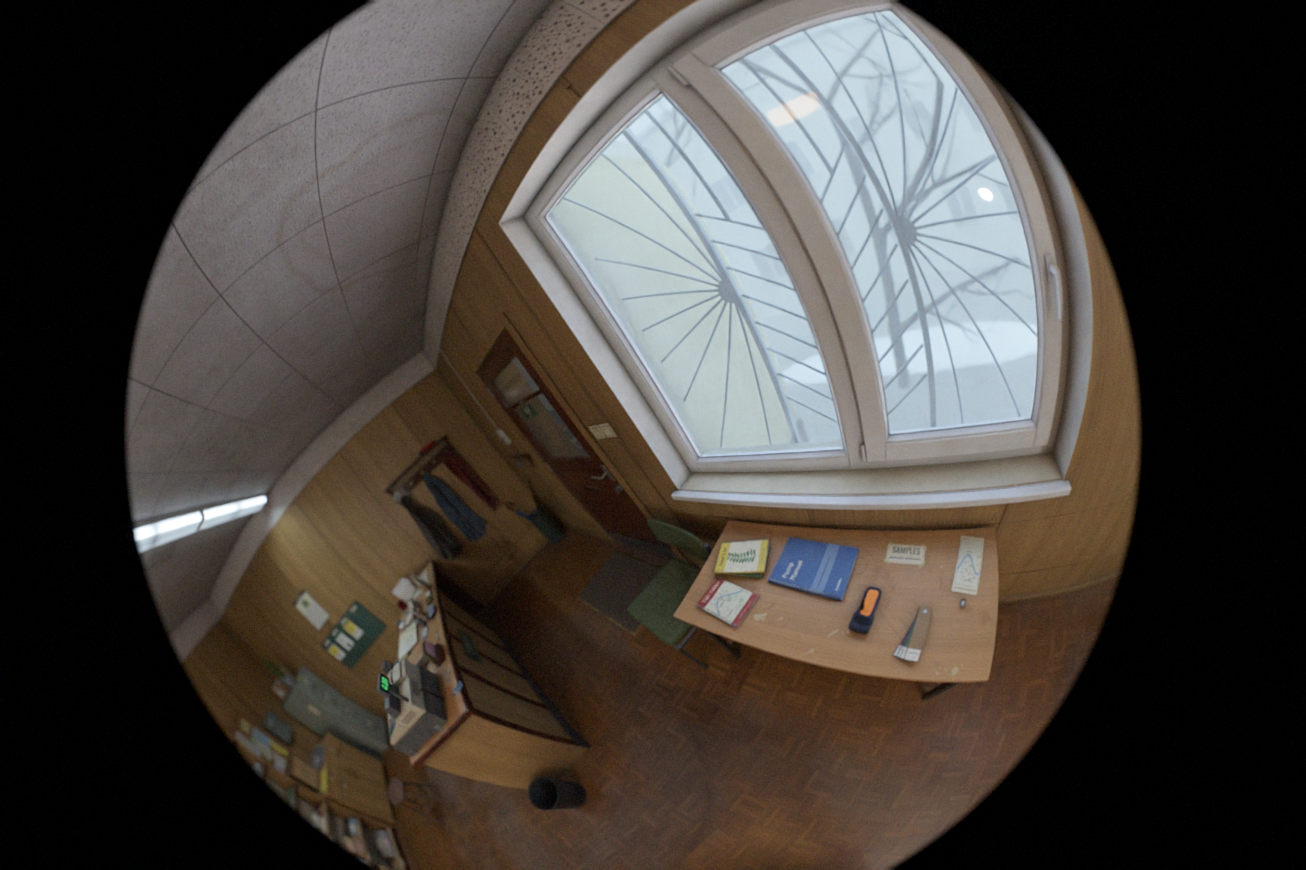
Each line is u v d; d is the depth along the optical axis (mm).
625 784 790
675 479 1438
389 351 2024
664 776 784
